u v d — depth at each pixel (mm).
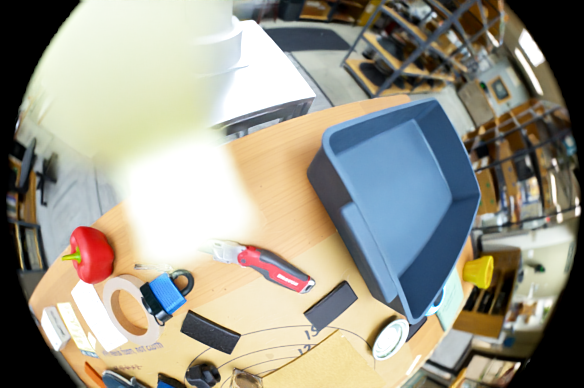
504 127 1034
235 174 240
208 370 143
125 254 171
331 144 215
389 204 293
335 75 1541
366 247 160
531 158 508
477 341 1391
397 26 2106
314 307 220
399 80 1618
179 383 129
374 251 161
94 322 106
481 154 1251
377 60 1360
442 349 1267
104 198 787
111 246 164
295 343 208
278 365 192
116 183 841
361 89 1595
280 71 297
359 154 297
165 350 151
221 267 210
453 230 267
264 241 232
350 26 2078
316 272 240
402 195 307
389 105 367
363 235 161
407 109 249
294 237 243
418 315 165
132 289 146
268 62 296
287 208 249
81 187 707
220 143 1105
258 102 269
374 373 216
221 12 152
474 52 838
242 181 240
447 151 331
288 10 1430
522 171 1851
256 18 1536
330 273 245
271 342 201
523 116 624
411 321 156
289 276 205
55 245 458
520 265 817
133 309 154
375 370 222
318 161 203
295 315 219
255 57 291
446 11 365
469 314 1095
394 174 312
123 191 852
